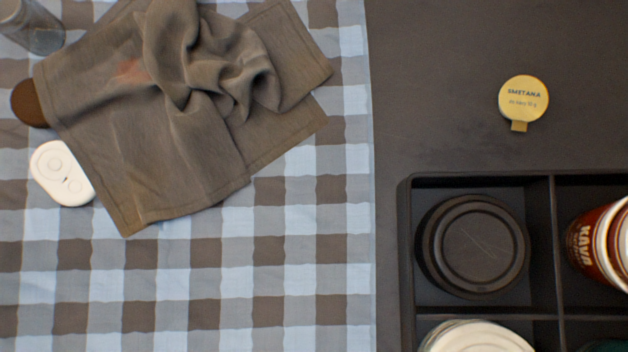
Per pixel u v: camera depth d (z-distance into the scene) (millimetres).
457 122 501
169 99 484
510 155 499
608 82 504
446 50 507
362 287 489
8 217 494
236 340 485
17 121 500
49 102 482
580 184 492
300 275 489
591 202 491
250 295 488
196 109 477
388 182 497
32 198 495
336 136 500
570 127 501
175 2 468
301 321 486
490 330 443
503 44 507
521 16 509
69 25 507
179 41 479
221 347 484
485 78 505
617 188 492
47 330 486
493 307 472
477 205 444
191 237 492
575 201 491
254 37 489
